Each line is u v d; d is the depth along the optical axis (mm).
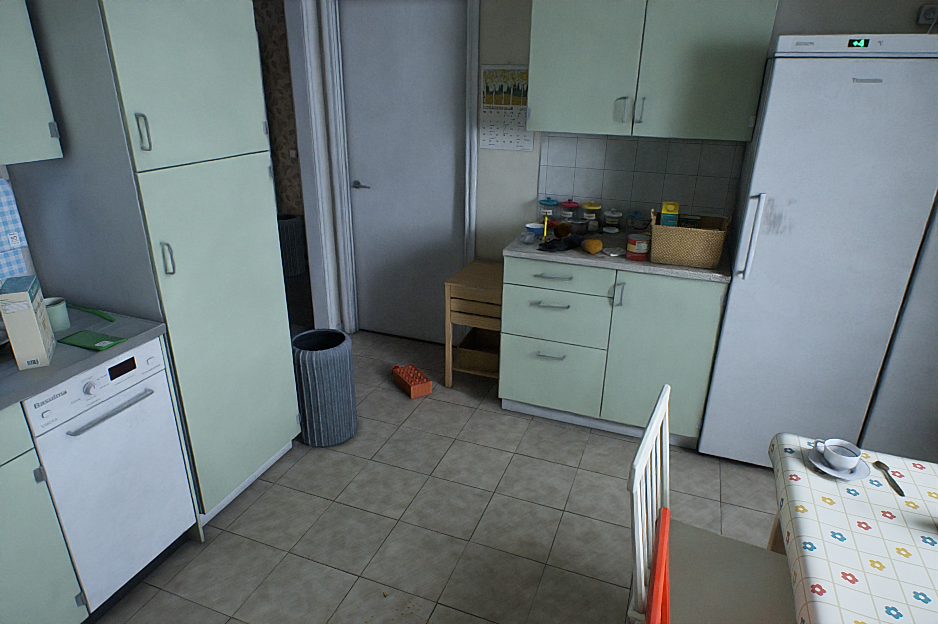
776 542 1646
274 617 1908
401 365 3552
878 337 2259
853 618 1063
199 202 1946
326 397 2671
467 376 3436
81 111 1704
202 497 2166
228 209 2073
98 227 1851
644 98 2495
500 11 2919
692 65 2415
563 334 2759
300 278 5007
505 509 2393
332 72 3349
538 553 2178
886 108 2000
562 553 2179
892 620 1064
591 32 2507
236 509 2375
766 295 2352
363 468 2628
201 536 2192
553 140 3040
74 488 1674
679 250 2468
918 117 1977
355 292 3897
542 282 2704
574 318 2710
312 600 1972
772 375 2455
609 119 2604
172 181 1832
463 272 3212
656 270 2476
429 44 3162
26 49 1624
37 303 1588
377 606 1953
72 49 1635
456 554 2168
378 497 2451
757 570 1537
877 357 2285
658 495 1594
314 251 3671
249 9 2026
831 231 2190
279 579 2051
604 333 2682
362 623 1892
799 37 2027
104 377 1708
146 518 1935
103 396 1714
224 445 2236
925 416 2298
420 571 2092
